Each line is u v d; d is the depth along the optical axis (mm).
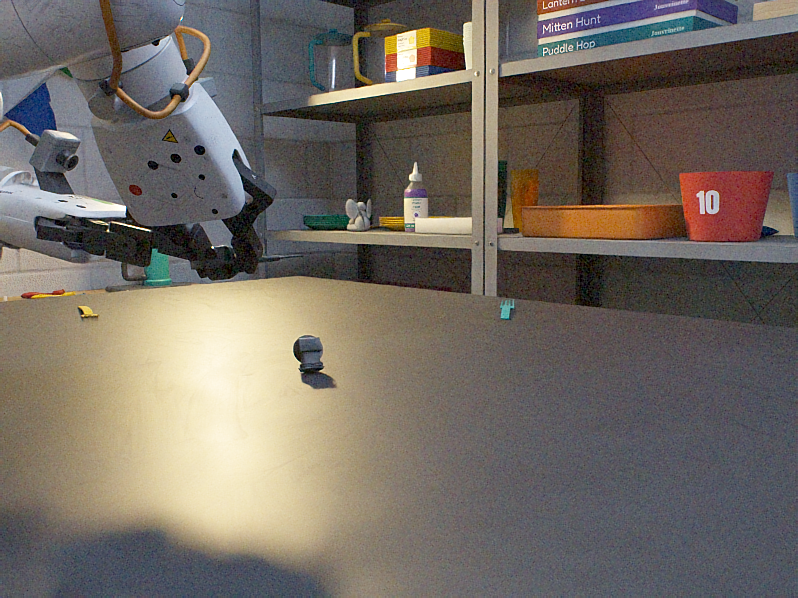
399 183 2578
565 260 2150
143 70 530
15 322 1153
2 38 426
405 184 2558
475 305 1296
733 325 1064
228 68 2488
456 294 1455
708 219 1440
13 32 424
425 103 2310
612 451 532
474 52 1717
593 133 2024
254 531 407
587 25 1627
